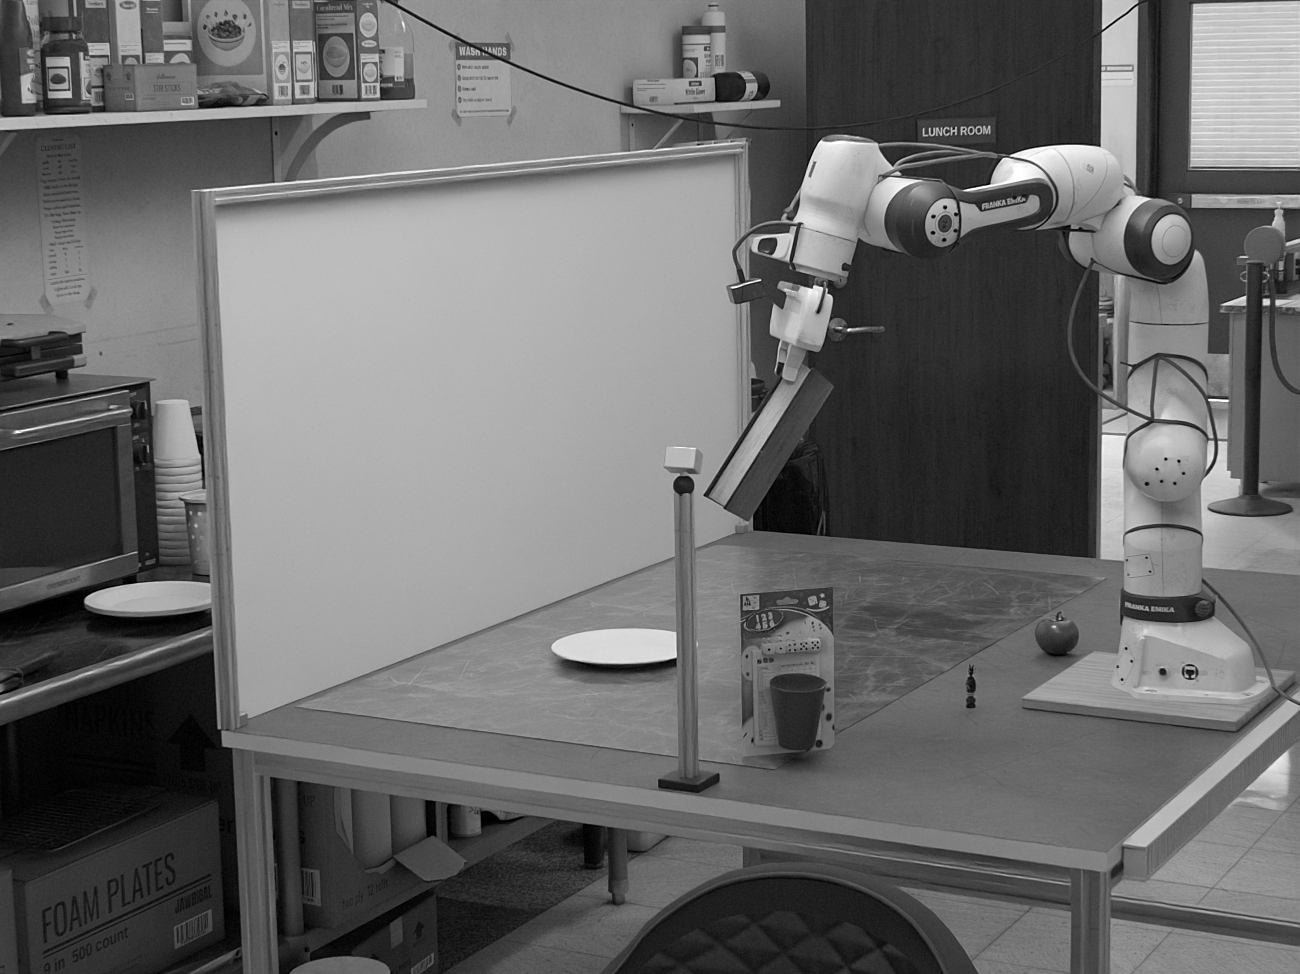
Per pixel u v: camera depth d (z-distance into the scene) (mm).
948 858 3079
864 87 7059
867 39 7041
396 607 3952
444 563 4064
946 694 3703
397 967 4823
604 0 6558
